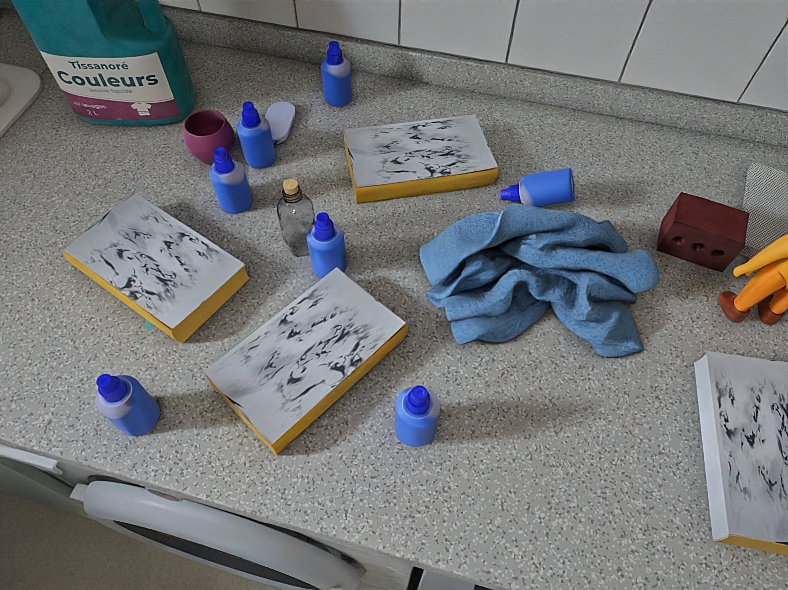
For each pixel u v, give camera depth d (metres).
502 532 0.504
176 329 0.580
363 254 0.667
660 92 0.758
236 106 0.805
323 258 0.613
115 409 0.502
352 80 0.837
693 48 0.701
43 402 0.567
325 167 0.742
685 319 0.623
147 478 0.527
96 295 0.634
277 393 0.542
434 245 0.641
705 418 0.555
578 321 0.605
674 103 0.758
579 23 0.713
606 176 0.737
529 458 0.540
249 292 0.638
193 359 0.593
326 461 0.537
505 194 0.702
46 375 0.582
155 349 0.599
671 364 0.594
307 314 0.590
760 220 0.685
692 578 0.486
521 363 0.593
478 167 0.702
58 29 0.661
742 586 0.483
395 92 0.824
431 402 0.505
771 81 0.709
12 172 0.734
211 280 0.611
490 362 0.593
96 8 0.648
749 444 0.520
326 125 0.785
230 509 0.525
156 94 0.738
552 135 0.778
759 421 0.531
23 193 0.715
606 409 0.567
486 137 0.775
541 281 0.604
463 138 0.732
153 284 0.607
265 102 0.810
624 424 0.558
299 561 0.764
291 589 1.026
